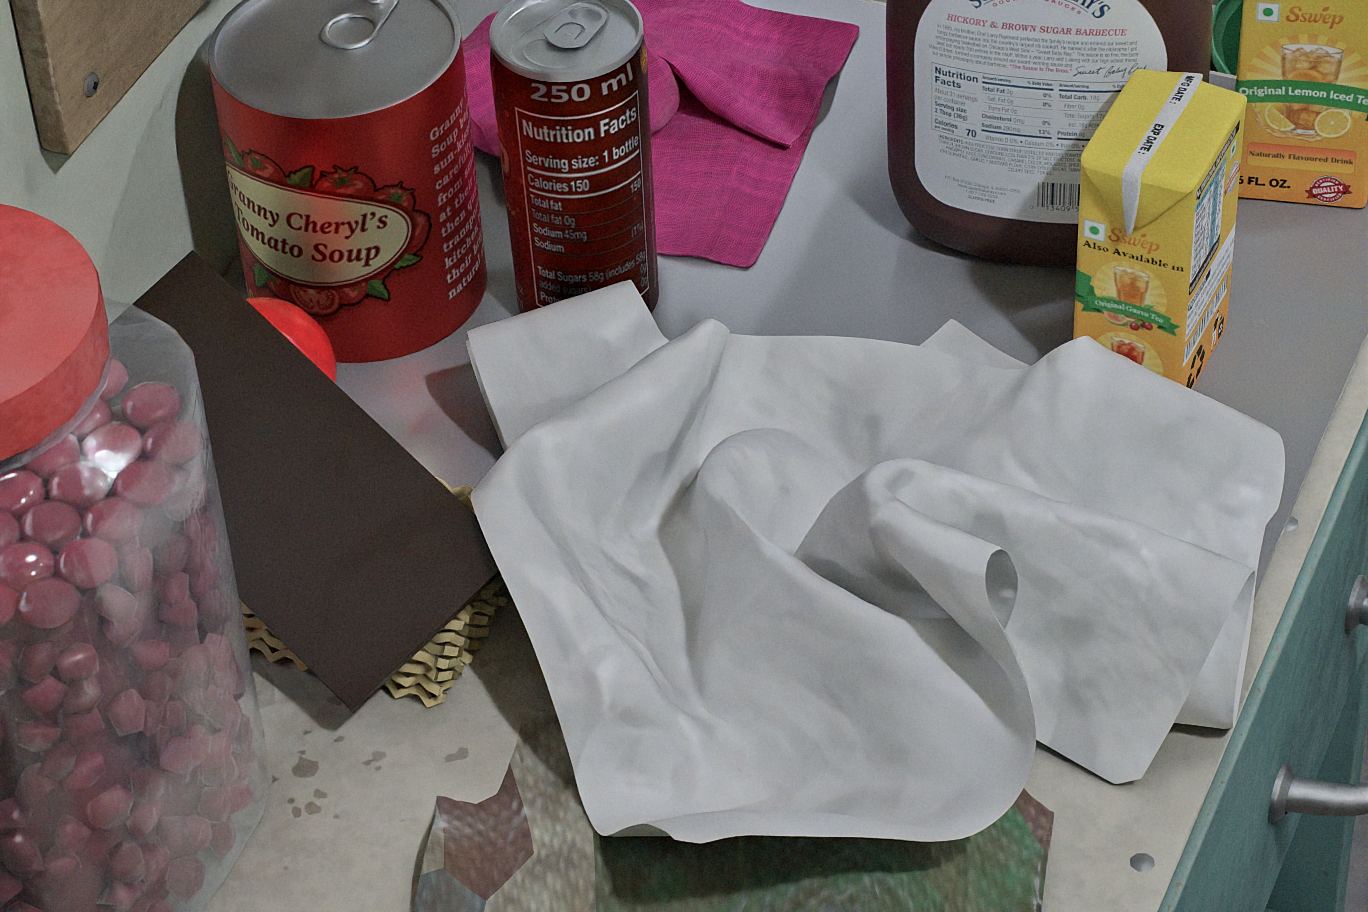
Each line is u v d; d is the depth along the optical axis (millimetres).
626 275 1240
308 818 1099
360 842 1091
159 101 1232
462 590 1116
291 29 1225
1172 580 1080
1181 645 1083
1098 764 1095
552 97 1180
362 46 1214
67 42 1137
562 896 1056
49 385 933
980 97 1221
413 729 1125
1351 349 1237
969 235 1266
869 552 1071
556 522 1142
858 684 1071
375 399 1240
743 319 1263
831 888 1054
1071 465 1142
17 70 1138
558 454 1143
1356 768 1571
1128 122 1168
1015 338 1249
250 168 1209
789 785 1091
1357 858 2262
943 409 1170
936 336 1241
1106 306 1196
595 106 1184
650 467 1168
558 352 1195
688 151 1335
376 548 1128
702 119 1347
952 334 1242
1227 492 1157
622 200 1217
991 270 1278
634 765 1087
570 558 1119
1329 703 1295
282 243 1225
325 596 1125
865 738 1075
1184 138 1161
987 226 1260
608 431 1151
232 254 1312
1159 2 1187
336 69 1206
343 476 1142
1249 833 1184
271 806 1104
